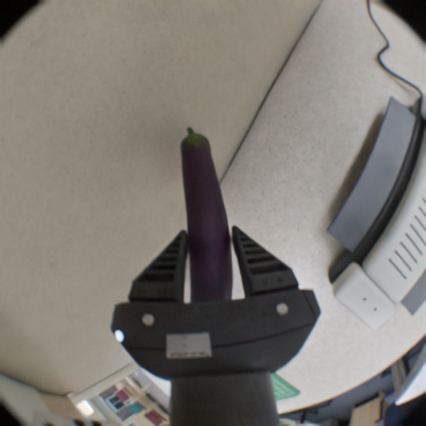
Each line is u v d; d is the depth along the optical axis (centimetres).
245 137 29.5
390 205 14.8
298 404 27.3
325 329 24.7
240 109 24.0
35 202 9.5
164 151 19.0
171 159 20.7
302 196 25.7
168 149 19.3
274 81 24.7
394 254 12.5
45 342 16.1
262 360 5.5
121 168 15.8
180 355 5.9
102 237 18.9
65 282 16.7
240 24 11.4
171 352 6.0
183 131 19.1
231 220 33.4
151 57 9.8
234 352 5.9
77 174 12.1
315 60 18.5
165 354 5.9
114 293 28.0
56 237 13.1
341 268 20.1
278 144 26.5
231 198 32.7
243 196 31.4
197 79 14.9
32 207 9.4
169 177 22.5
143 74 10.7
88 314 24.3
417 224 10.1
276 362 5.3
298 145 24.6
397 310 15.7
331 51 15.9
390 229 13.3
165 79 12.5
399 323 14.9
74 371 30.7
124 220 20.6
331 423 67.9
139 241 25.7
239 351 6.0
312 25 15.1
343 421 65.3
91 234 17.2
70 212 13.4
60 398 25.8
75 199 13.2
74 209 13.7
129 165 16.4
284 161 26.4
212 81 16.5
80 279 18.9
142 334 6.7
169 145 19.0
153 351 6.0
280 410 30.8
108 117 11.3
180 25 8.5
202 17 8.7
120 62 8.4
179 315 7.7
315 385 25.0
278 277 9.9
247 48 15.3
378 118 15.4
